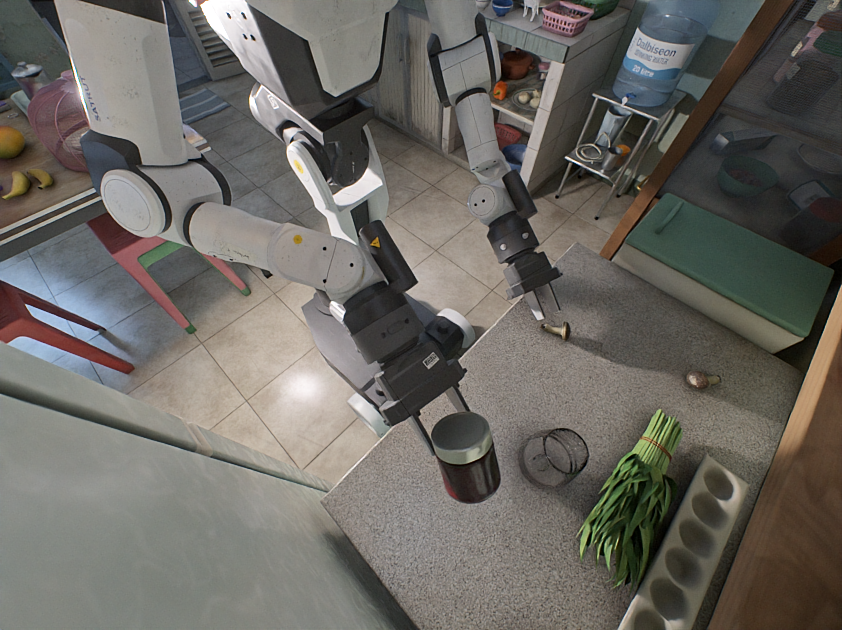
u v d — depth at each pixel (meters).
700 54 1.530
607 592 0.482
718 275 0.687
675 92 1.623
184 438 0.346
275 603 0.259
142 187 0.381
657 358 0.673
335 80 0.518
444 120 2.089
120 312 1.674
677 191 0.939
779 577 0.197
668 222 0.767
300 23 0.416
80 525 0.165
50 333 1.212
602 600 0.477
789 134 0.683
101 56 0.339
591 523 0.498
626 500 0.496
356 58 0.520
